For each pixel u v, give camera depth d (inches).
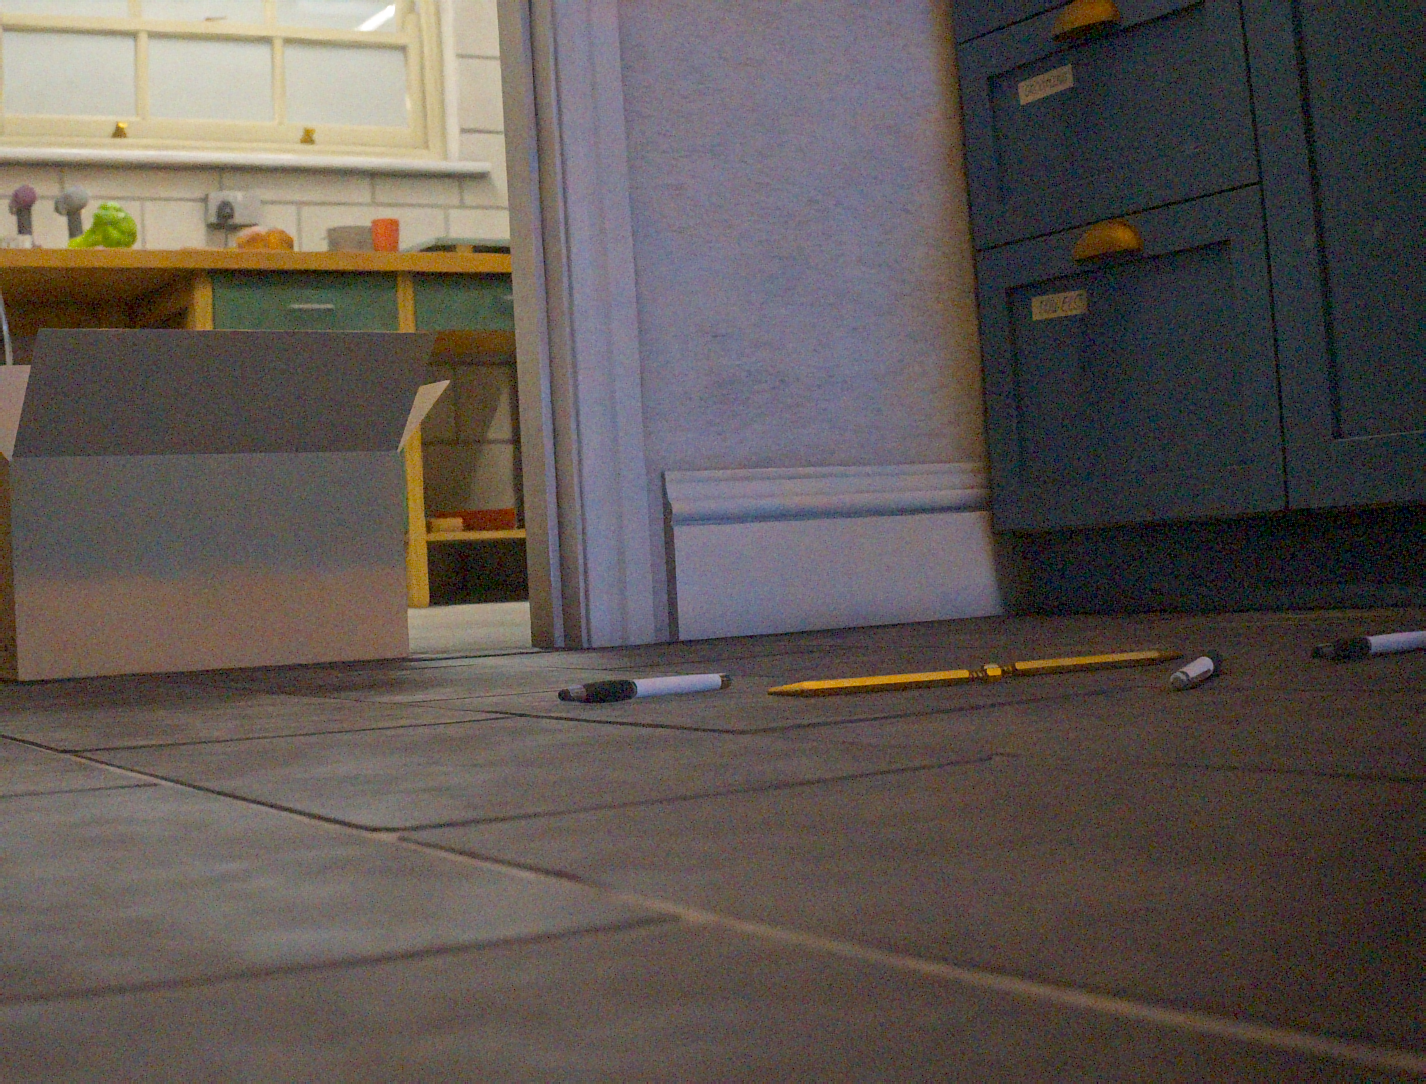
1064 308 82.42
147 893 20.79
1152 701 37.34
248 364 75.16
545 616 81.76
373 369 77.70
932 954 15.40
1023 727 34.15
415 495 202.35
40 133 218.05
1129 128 78.35
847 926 16.91
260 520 77.96
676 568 81.05
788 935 16.94
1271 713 32.83
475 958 16.47
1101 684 42.71
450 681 60.45
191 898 20.34
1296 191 69.90
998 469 86.21
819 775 28.73
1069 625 73.79
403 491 201.87
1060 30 79.88
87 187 215.33
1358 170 67.46
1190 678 39.20
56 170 214.10
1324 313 69.06
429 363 230.09
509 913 18.52
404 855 22.78
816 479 84.59
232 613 77.15
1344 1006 12.22
